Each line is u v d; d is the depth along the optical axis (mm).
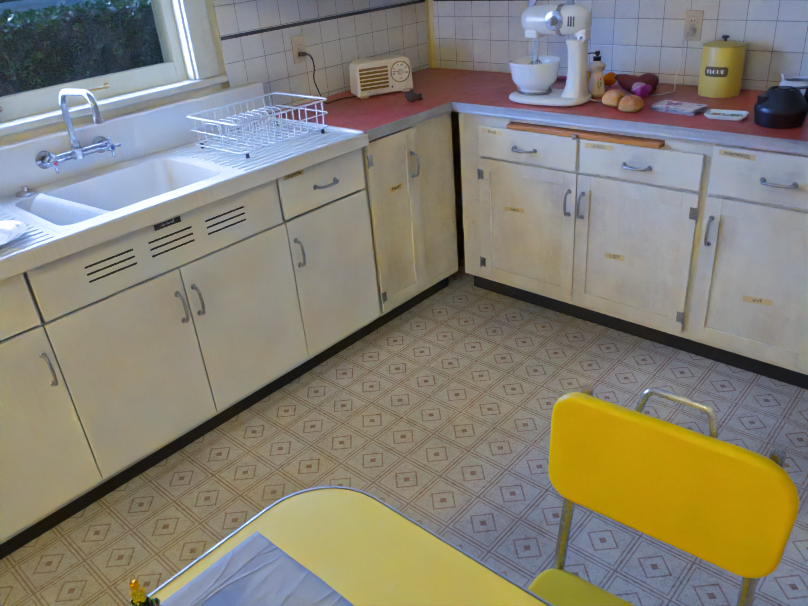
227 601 932
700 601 1723
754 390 2456
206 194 2087
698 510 1053
